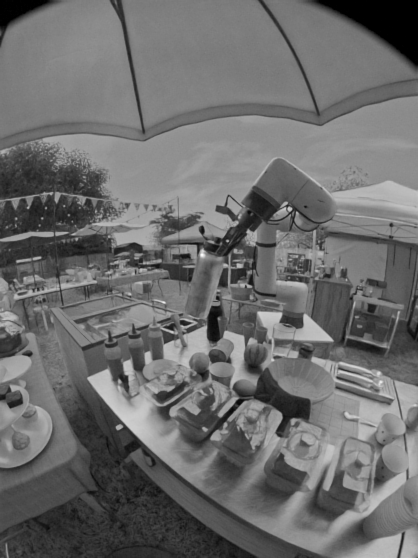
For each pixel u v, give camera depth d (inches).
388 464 7.80
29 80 9.96
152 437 16.34
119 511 26.36
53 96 16.02
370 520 3.95
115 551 16.65
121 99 22.42
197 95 22.22
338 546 3.78
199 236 295.71
